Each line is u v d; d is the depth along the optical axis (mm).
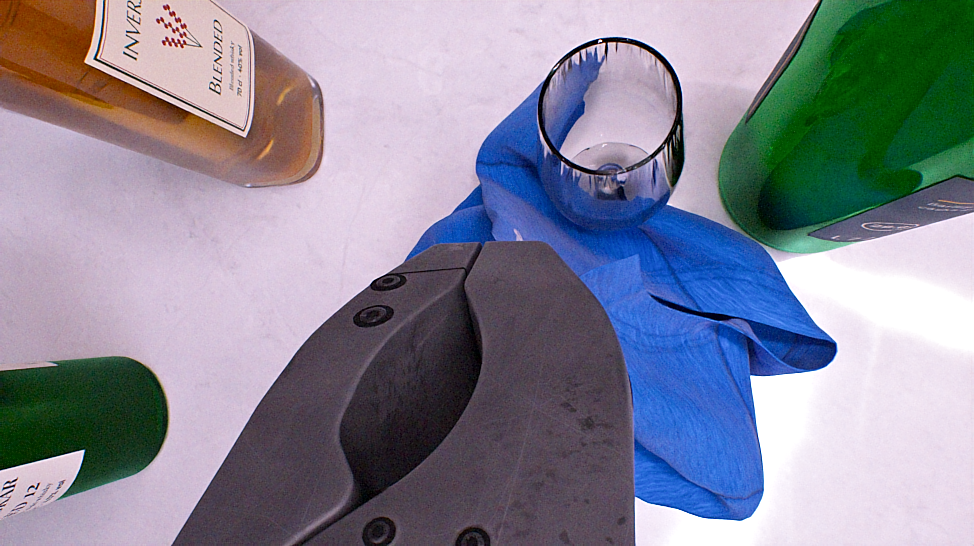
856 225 178
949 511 242
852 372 254
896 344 250
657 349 219
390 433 109
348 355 102
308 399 94
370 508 76
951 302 246
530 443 80
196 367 338
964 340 244
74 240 365
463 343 129
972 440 241
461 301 125
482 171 271
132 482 345
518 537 70
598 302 108
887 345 251
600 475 74
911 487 246
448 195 304
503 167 267
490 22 304
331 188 322
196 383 337
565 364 91
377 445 103
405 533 72
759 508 260
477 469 78
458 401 134
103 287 357
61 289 366
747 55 271
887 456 249
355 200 318
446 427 132
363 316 112
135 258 352
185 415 338
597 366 90
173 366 342
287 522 76
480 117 302
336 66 325
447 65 308
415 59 313
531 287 115
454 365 128
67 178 369
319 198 323
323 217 322
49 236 370
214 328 336
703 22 277
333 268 319
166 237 347
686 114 277
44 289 369
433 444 128
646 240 249
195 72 221
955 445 243
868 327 253
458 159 304
